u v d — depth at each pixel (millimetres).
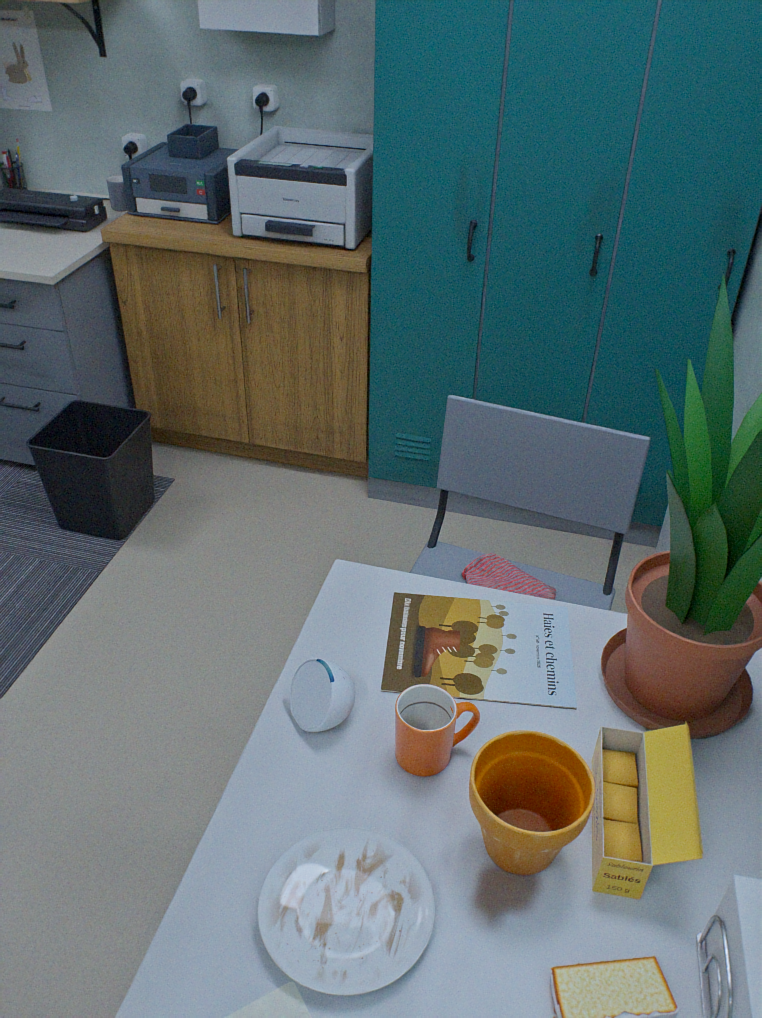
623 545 2728
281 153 2613
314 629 1366
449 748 1138
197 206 2622
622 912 1008
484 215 2246
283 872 1025
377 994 930
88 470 2524
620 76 1982
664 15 1891
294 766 1161
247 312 2621
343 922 986
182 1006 916
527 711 1243
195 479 2968
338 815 1103
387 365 2575
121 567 2600
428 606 1407
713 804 1126
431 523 2799
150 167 2596
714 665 1132
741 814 1114
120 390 2981
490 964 958
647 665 1191
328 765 1164
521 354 2444
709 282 2196
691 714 1216
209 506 2848
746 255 2135
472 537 2746
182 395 2920
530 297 2341
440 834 1085
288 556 2655
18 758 2049
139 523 2763
